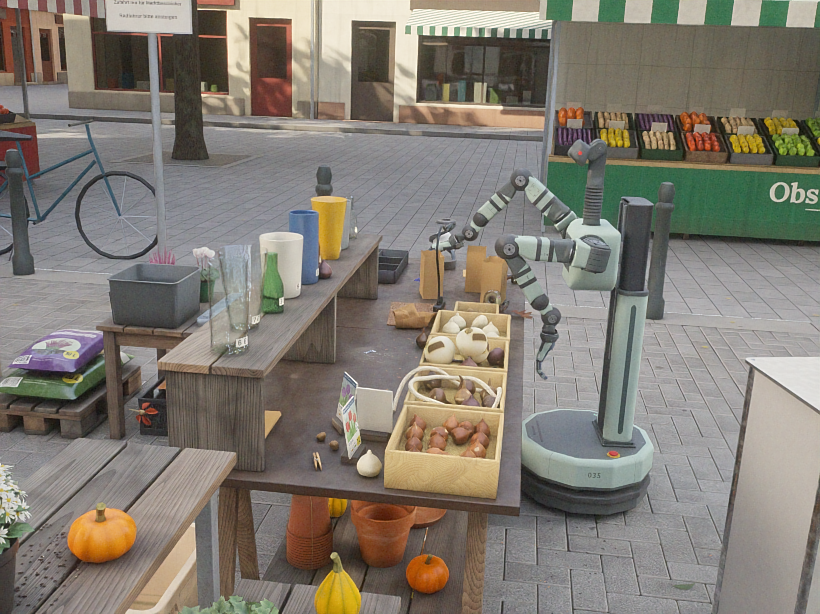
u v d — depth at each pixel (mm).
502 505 1725
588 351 5061
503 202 3330
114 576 1124
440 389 2097
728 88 10357
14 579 1042
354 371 2437
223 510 2046
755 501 2273
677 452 3762
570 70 10553
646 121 8787
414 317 2821
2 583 1009
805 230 8258
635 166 8316
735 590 2379
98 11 9972
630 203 2998
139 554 1176
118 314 3542
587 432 3334
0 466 1028
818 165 8178
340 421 2052
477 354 2315
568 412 3521
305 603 1489
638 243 3020
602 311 5911
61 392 3668
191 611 1176
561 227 3295
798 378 2165
